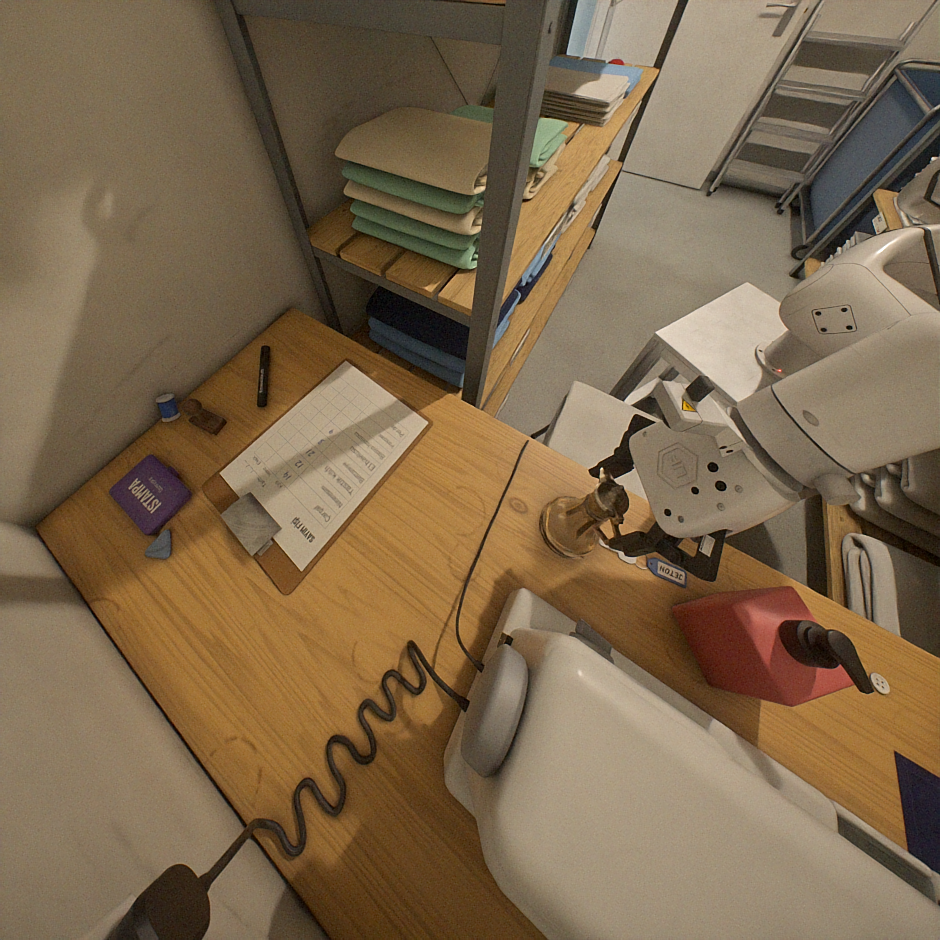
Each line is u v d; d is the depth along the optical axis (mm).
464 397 792
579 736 202
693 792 187
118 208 464
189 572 486
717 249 2090
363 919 309
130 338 543
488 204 426
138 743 345
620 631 436
